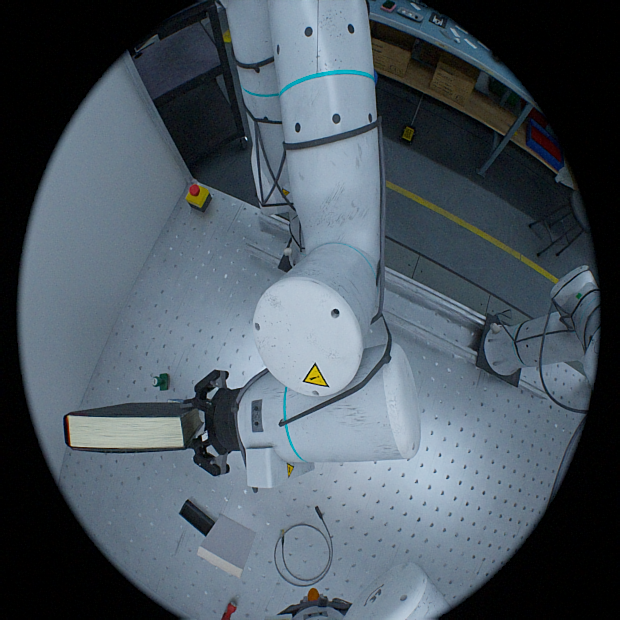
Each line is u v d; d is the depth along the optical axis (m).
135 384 0.868
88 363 0.838
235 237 0.983
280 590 0.735
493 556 0.743
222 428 0.320
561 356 0.579
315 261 0.232
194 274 0.952
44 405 0.678
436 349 0.897
